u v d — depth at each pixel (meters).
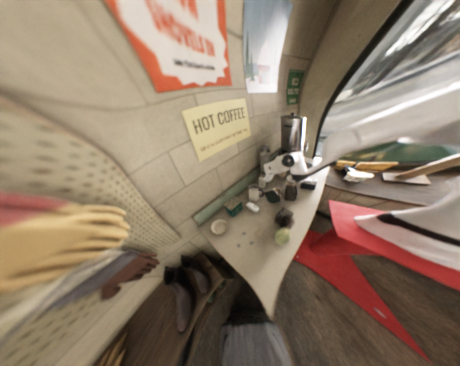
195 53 0.326
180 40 0.297
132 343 0.546
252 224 0.629
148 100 0.294
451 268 0.466
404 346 0.718
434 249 0.458
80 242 0.236
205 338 0.756
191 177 0.545
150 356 0.507
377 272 0.864
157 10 0.268
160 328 0.535
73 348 0.471
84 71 0.232
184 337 0.497
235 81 0.478
